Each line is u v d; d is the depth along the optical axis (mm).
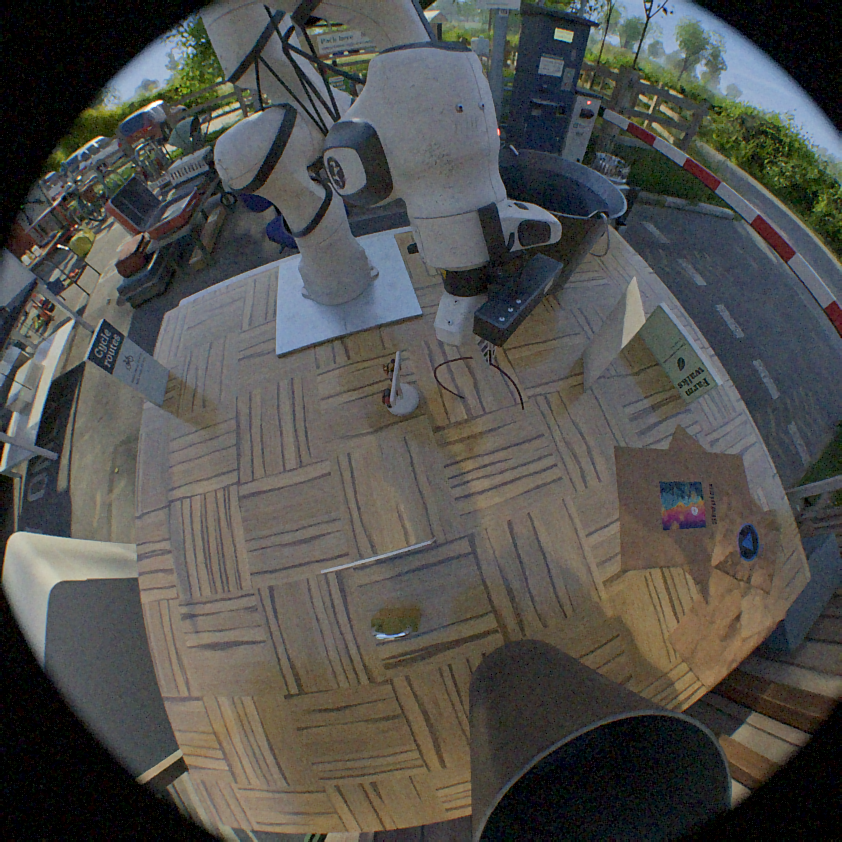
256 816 192
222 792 203
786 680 385
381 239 678
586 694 151
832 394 1665
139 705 412
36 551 318
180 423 477
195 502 420
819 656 361
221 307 600
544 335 579
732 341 1763
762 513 432
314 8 98
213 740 250
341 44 1138
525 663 256
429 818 230
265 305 598
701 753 103
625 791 146
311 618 366
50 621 248
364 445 477
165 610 336
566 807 159
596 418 510
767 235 960
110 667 370
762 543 408
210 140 3609
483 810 91
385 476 459
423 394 517
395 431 489
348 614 373
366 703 318
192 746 235
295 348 539
